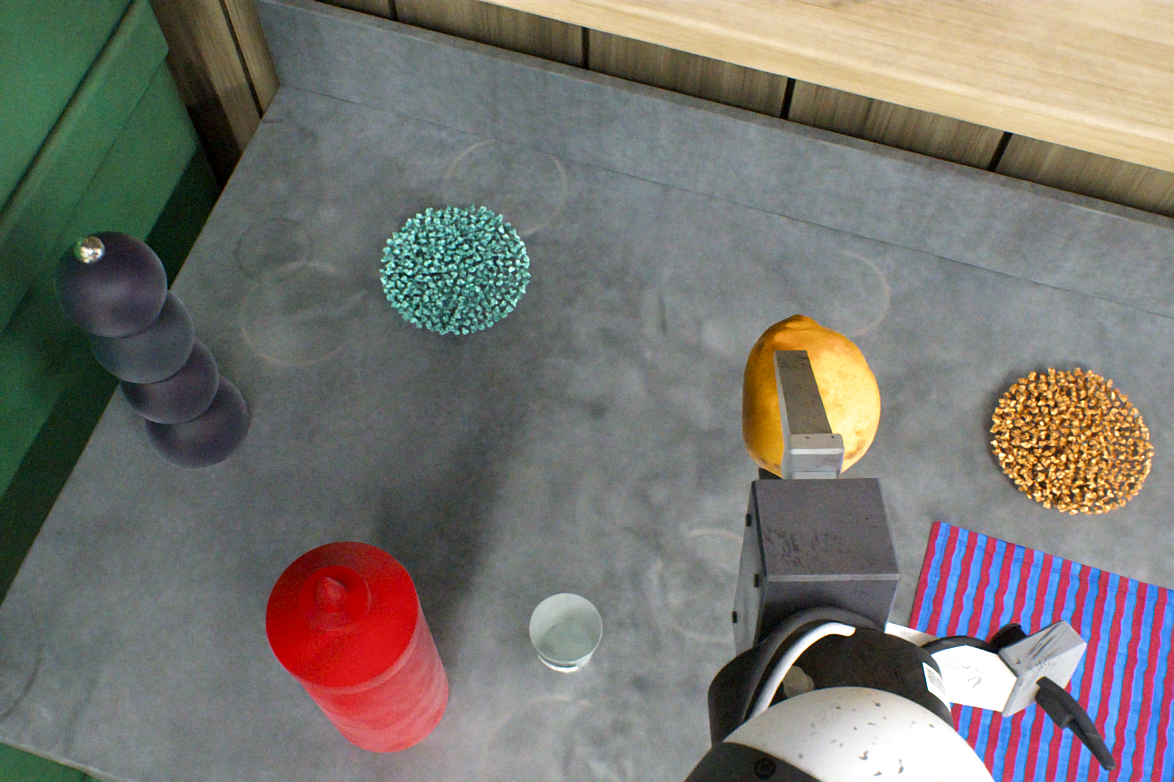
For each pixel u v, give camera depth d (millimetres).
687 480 922
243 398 938
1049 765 836
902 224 979
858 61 539
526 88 977
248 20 1052
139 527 908
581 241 1008
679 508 913
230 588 889
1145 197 907
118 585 890
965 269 997
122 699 857
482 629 876
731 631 875
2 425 956
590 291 989
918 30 545
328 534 906
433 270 983
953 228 965
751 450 677
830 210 992
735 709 459
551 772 836
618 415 944
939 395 951
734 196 1015
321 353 967
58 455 1046
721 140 959
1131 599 883
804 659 526
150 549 901
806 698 378
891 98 549
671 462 928
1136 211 900
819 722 364
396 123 1057
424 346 969
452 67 983
